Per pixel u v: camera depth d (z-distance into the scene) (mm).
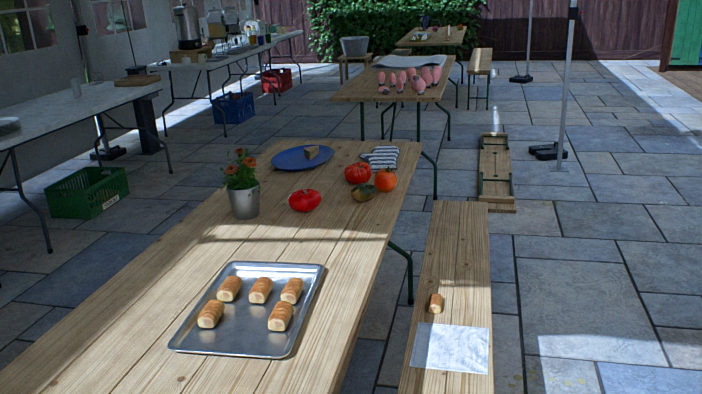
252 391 1051
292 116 6306
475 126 5534
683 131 5049
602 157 4479
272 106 6851
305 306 1282
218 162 4853
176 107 6398
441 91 3538
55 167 4962
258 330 1231
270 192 2023
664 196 3683
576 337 2341
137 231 3578
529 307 2569
